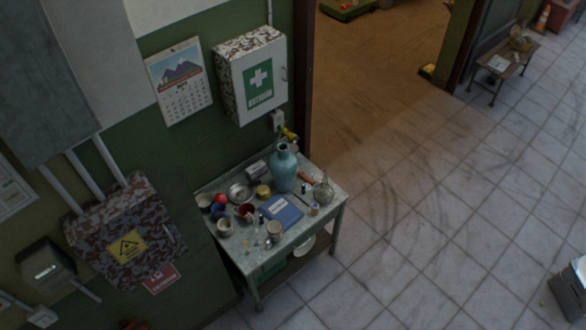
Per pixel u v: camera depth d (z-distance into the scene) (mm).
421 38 4509
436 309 2310
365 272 2510
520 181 2991
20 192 791
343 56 4212
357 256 2592
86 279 1191
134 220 1016
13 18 535
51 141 748
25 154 715
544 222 2706
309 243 2389
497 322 2213
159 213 1076
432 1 5277
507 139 3328
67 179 900
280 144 1817
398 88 3820
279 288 2447
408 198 2907
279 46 1512
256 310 2347
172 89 1422
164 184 1188
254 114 1687
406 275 2483
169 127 1562
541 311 2227
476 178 3024
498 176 3033
